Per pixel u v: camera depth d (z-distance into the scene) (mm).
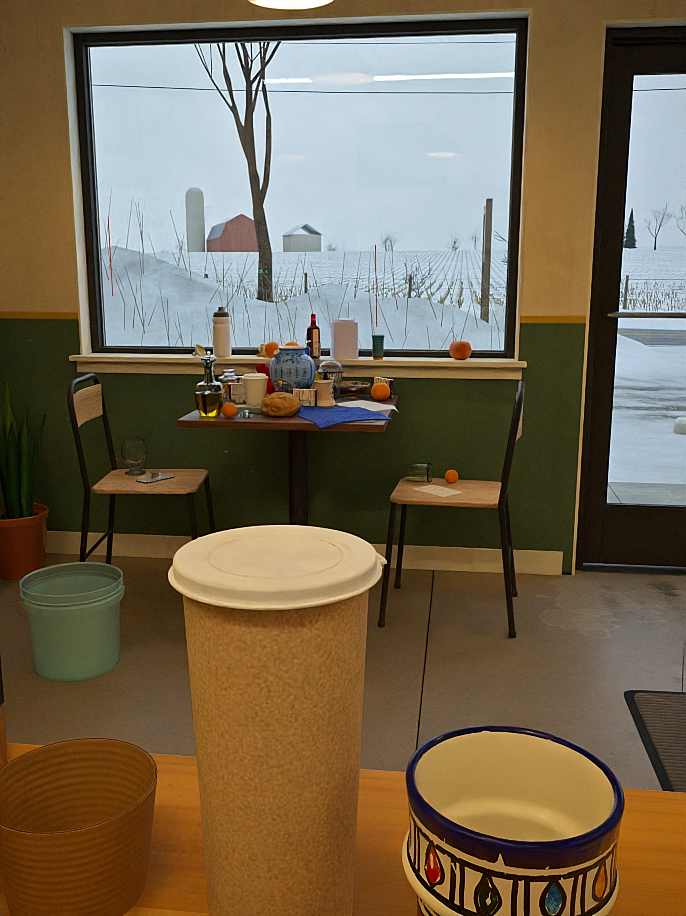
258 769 358
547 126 3264
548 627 3072
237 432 3662
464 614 3187
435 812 318
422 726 2404
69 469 3794
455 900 317
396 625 3088
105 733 2367
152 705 2519
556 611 3216
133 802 472
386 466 3608
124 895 428
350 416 2898
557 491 3537
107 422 3430
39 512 3672
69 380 3711
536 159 3292
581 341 3406
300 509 3208
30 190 3567
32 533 3512
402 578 3559
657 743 2302
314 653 349
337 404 3187
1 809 445
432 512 3622
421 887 329
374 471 3619
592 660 2812
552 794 373
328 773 367
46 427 3768
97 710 2490
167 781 543
